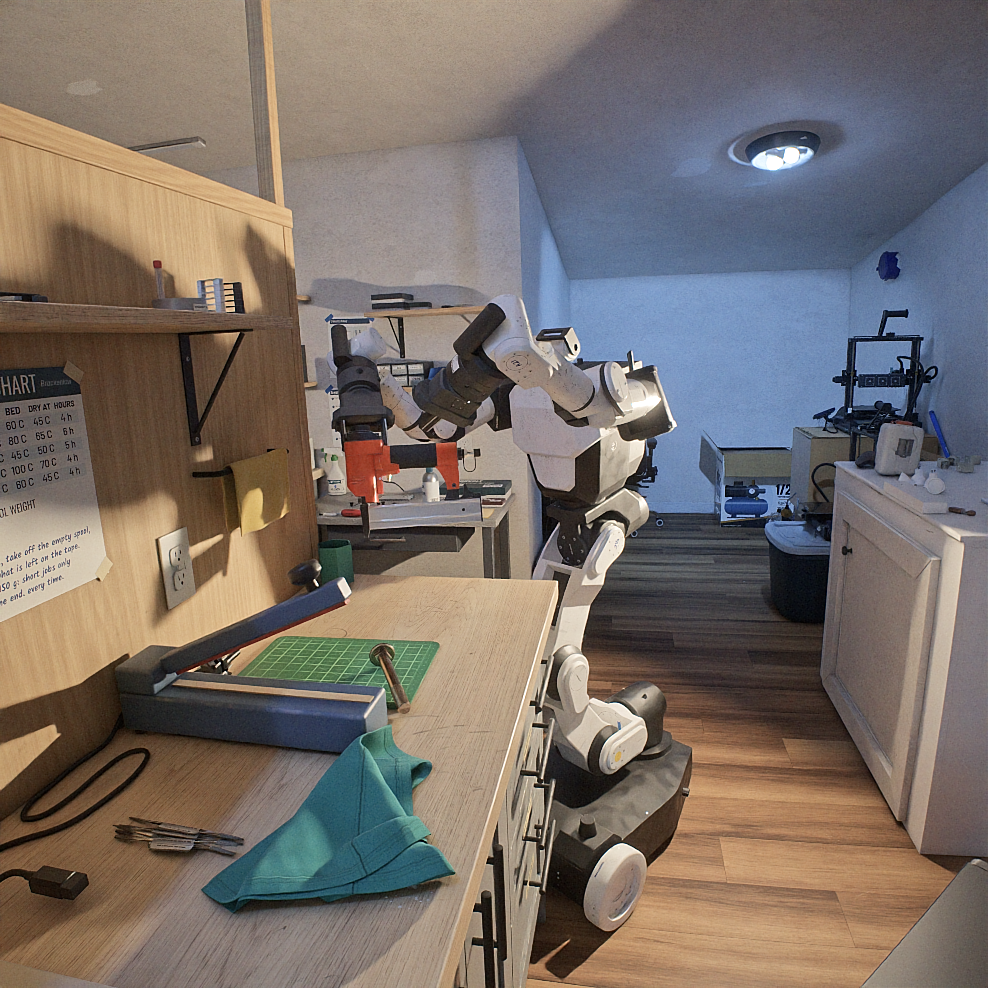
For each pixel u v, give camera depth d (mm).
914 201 3471
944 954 1014
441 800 751
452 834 696
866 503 2260
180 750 862
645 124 2665
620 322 5290
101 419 890
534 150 2910
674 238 4210
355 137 2763
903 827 1869
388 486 3204
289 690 883
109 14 1874
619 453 1639
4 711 738
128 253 934
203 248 1107
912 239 3786
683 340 5223
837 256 4579
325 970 538
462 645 1150
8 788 739
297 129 2675
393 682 977
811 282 4947
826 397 5096
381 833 651
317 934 574
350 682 1024
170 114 2505
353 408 1338
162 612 1014
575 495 1633
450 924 582
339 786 741
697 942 1544
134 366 952
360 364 1388
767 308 5050
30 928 577
